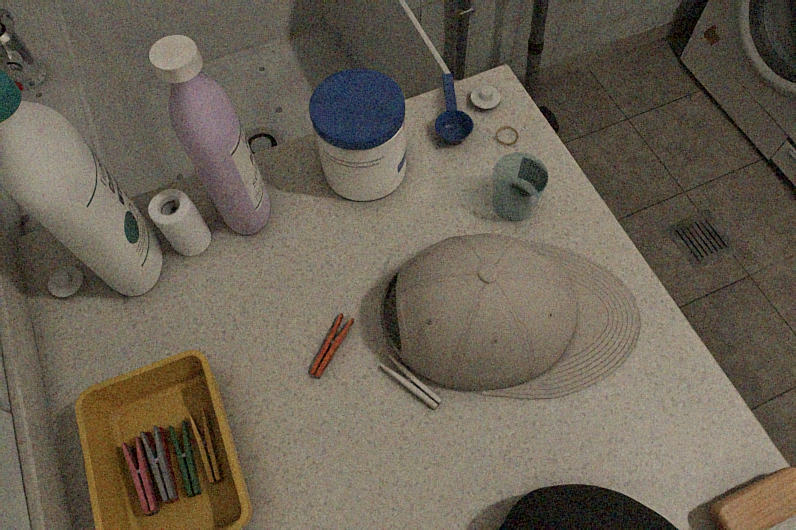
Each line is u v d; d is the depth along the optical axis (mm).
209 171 591
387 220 716
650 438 604
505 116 782
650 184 1804
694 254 1700
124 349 649
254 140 1200
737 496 548
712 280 1667
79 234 548
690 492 582
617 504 500
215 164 581
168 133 1213
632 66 2006
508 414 616
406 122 779
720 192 1790
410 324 588
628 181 1810
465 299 558
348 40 1276
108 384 577
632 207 1770
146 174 1014
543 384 625
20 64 808
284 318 663
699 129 1891
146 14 1152
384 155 657
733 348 1582
